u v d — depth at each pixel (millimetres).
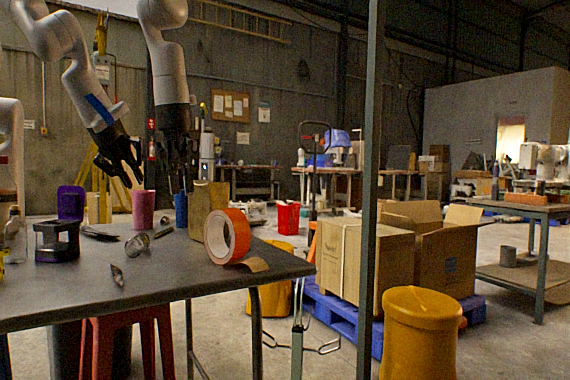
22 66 5766
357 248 2104
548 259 3325
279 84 8423
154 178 6867
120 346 1679
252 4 7869
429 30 11271
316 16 8835
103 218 4373
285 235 5058
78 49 764
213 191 932
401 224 2232
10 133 1046
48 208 6088
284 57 8449
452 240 2334
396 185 10936
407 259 2094
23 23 709
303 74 8779
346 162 7061
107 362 1273
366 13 9782
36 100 5897
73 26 739
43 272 681
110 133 831
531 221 3514
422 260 2172
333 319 2318
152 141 6706
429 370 1491
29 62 5812
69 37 736
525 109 8678
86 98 777
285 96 8537
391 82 10512
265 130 8300
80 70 765
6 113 1038
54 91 6023
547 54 15867
